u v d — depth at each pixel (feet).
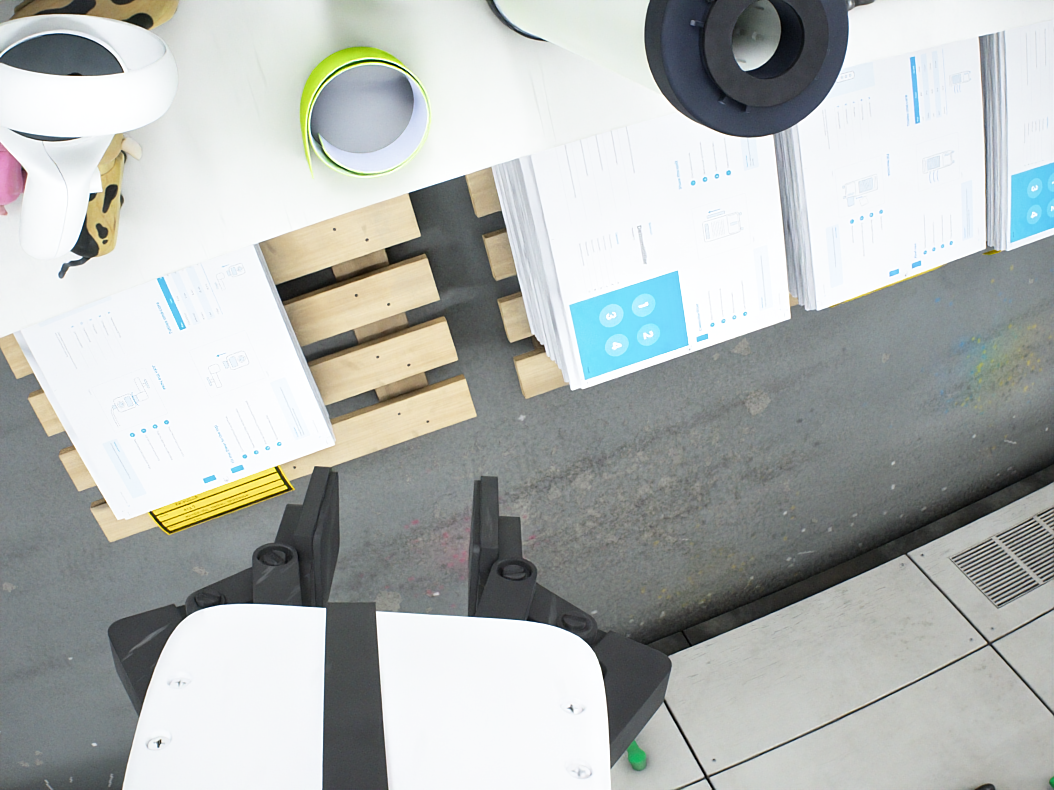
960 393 6.579
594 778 0.586
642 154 3.843
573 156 3.767
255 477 4.505
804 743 5.501
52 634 5.421
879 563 6.805
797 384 6.085
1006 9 1.960
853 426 6.408
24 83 1.061
